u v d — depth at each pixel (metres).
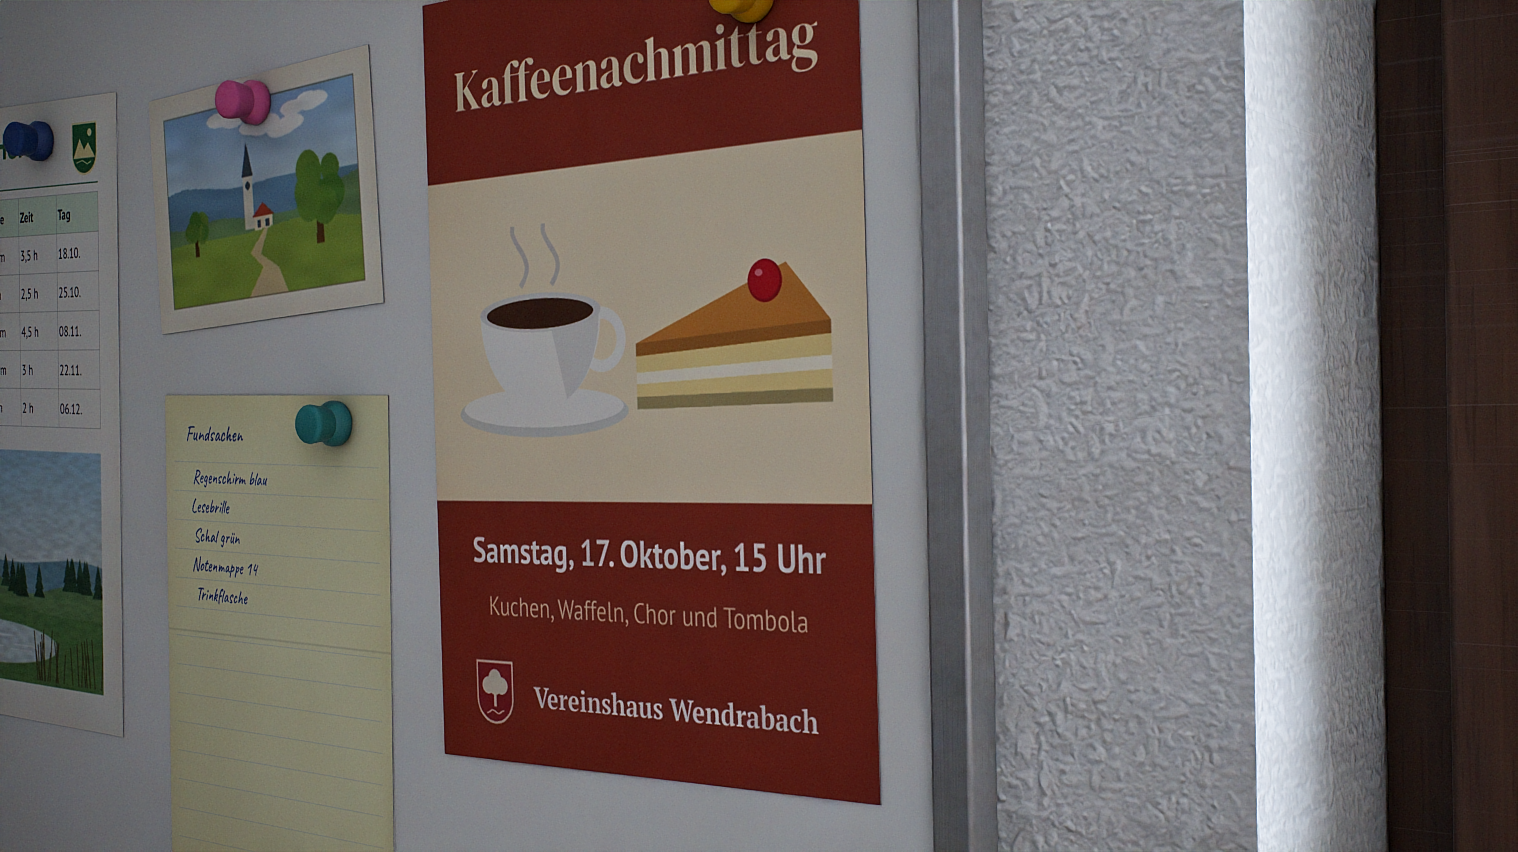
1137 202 0.633
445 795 0.815
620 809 0.757
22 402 0.989
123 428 0.940
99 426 0.951
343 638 0.849
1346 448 0.670
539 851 0.783
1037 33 0.653
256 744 0.886
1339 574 0.665
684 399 0.731
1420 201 0.679
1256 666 0.614
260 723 0.884
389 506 0.829
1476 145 0.646
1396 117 0.683
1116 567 0.641
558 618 0.772
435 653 0.816
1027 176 0.657
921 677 0.673
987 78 0.665
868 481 0.683
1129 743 0.640
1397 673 0.688
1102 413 0.642
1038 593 0.658
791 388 0.702
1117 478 0.640
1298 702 0.638
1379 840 0.691
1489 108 0.644
